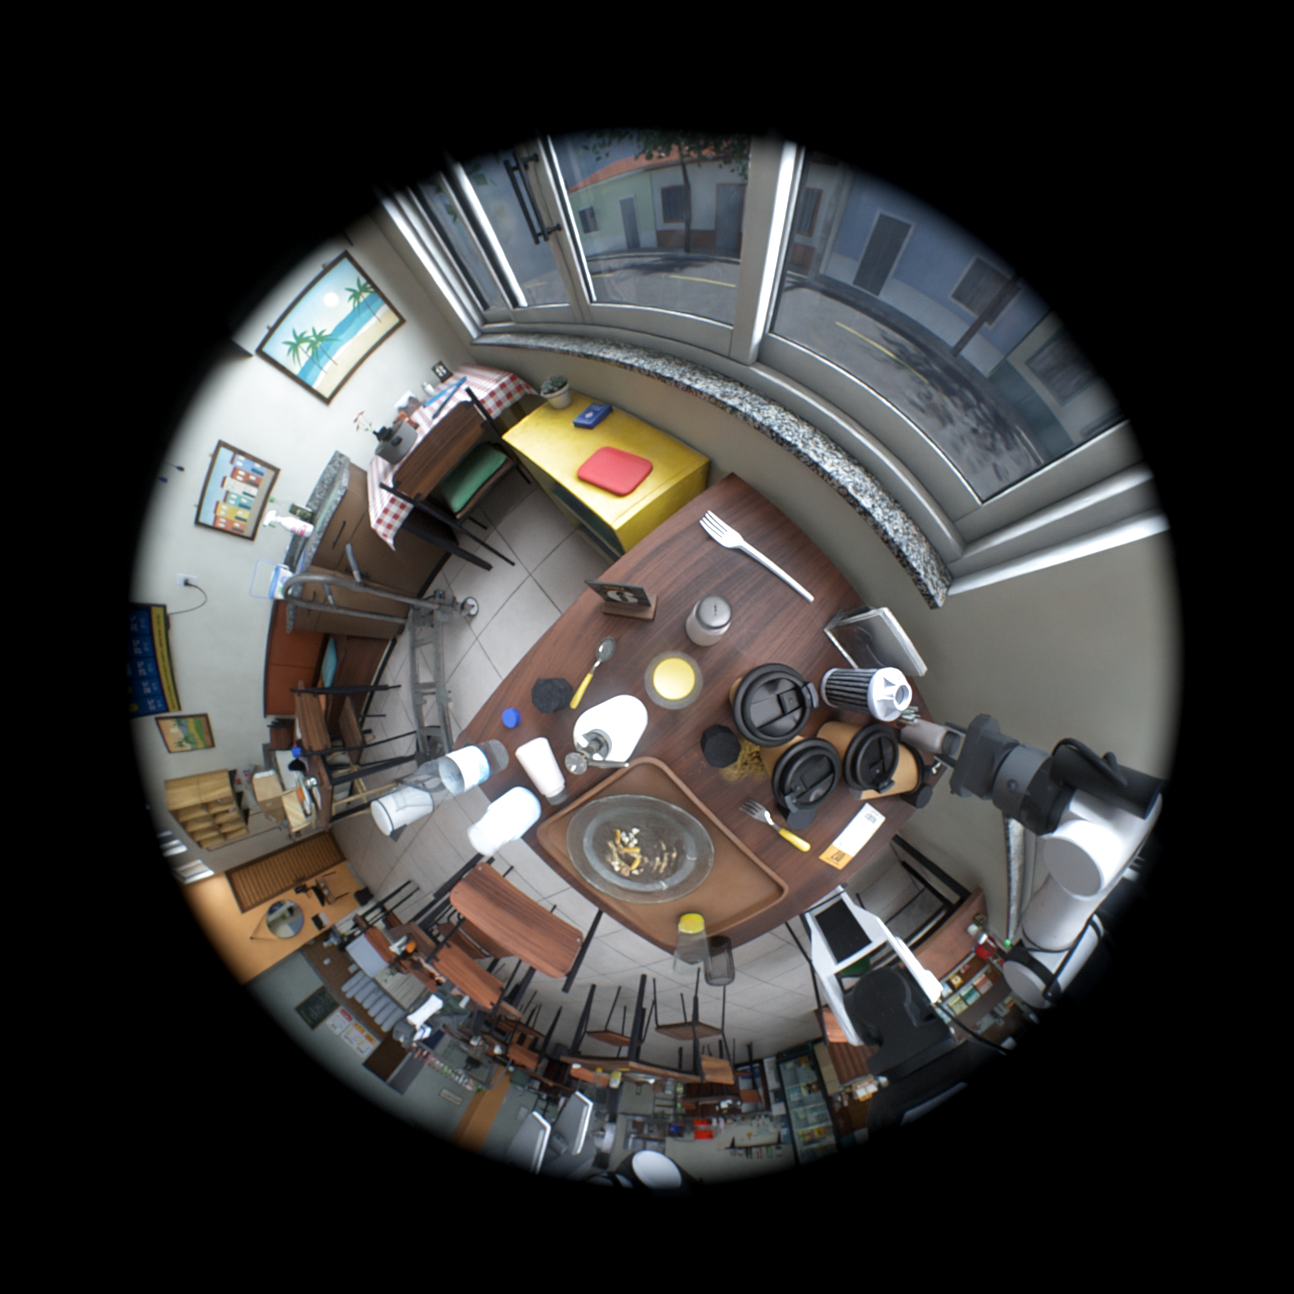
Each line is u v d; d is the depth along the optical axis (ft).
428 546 3.420
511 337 1.094
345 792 4.163
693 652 1.157
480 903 1.185
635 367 0.885
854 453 0.699
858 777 0.688
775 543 1.135
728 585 1.153
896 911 2.665
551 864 1.187
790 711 0.767
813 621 1.099
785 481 1.085
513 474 4.159
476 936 2.285
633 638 1.189
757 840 1.073
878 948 1.505
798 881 1.020
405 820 3.143
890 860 2.905
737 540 1.125
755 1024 2.667
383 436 1.249
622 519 1.397
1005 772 0.296
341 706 3.448
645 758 1.087
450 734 3.151
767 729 0.758
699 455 1.368
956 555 0.569
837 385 0.538
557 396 1.362
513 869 3.776
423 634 4.231
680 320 0.599
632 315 0.665
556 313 0.786
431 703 4.124
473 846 3.907
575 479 1.453
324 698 2.933
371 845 4.574
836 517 0.989
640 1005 2.385
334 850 4.727
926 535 0.662
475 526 4.188
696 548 1.177
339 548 1.848
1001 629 0.439
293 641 2.073
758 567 1.140
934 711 1.084
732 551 1.157
